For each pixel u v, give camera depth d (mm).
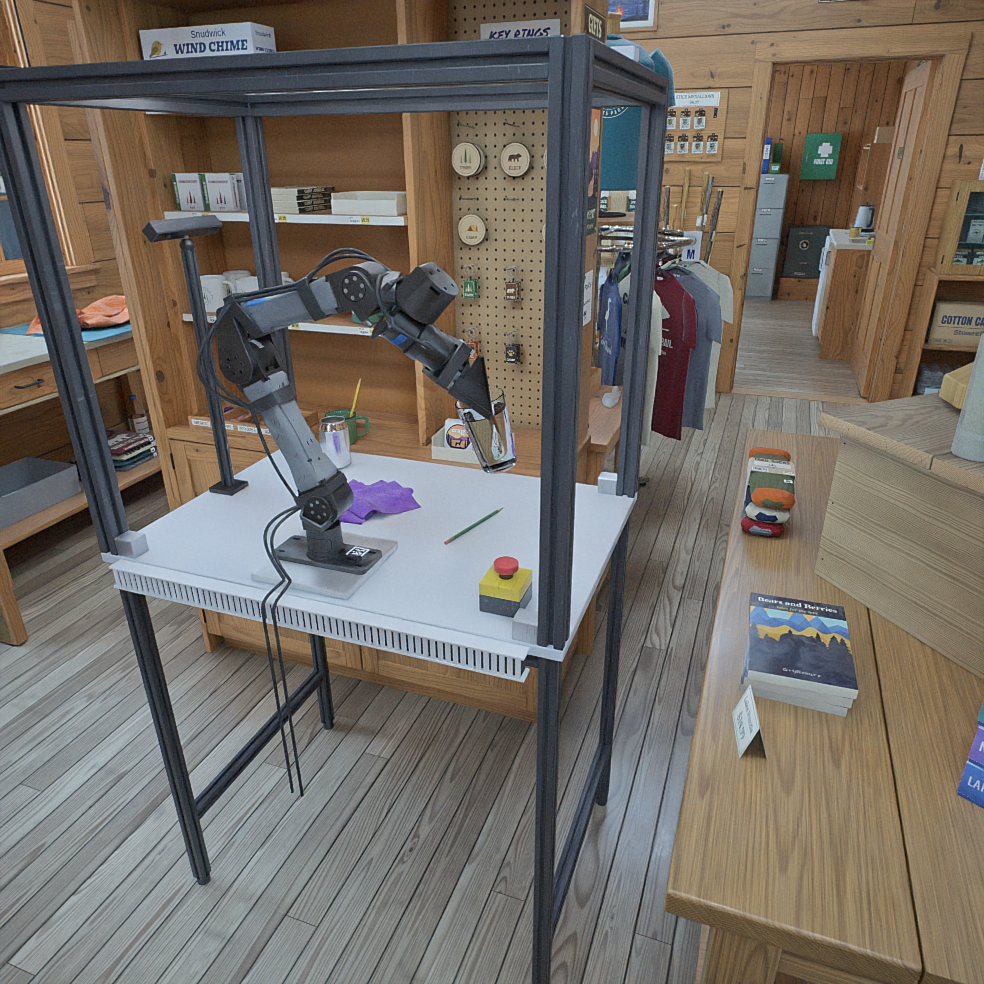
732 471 3963
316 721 2242
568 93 797
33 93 1022
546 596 1057
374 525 1459
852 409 1241
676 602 2818
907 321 4683
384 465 1739
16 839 1863
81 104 1162
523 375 2119
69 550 3225
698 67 4533
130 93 970
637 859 1797
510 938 1619
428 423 2046
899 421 1185
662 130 1270
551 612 1076
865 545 1232
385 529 1443
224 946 1608
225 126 2141
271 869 1780
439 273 1051
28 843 1852
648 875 1757
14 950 1603
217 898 1711
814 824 848
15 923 1659
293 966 1567
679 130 4687
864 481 1212
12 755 2125
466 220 1971
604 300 2969
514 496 1577
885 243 4967
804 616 1142
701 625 2680
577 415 963
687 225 4907
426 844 1841
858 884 778
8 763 2097
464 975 1547
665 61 2876
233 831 1880
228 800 1971
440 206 1928
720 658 1126
